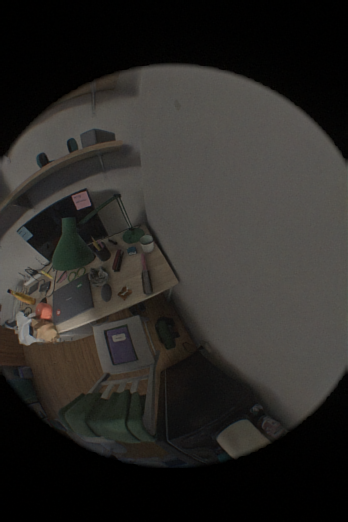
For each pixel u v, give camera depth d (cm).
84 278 43.6
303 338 6.0
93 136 10.6
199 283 35.8
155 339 90.2
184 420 12.6
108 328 56.2
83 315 35.2
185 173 18.7
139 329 59.4
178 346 87.8
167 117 9.8
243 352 22.1
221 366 44.6
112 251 57.7
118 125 15.7
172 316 105.7
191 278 40.7
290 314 8.9
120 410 10.1
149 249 57.0
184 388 35.5
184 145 13.5
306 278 6.4
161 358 79.3
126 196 51.4
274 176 5.8
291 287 8.6
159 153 22.0
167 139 15.6
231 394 18.6
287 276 9.0
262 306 14.2
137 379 33.4
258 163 6.4
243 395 15.0
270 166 5.4
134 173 41.8
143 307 107.1
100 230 46.8
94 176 31.7
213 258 23.9
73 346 66.3
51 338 21.1
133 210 62.1
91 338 78.4
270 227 9.5
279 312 10.9
